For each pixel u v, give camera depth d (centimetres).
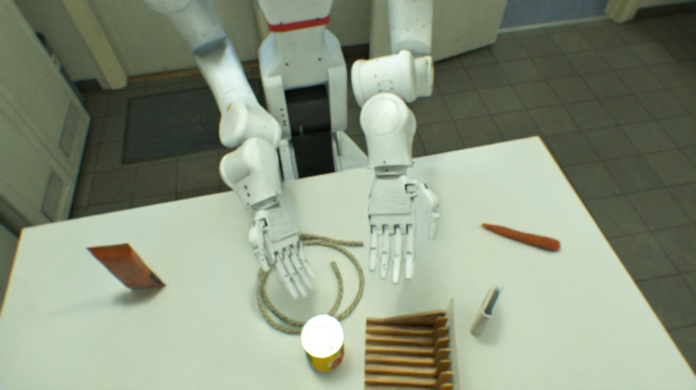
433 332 86.6
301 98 111.7
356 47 254.8
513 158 115.8
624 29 269.5
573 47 260.4
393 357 86.1
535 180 111.3
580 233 102.0
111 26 228.7
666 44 259.8
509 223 104.1
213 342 89.3
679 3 270.4
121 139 225.5
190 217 107.4
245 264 99.5
